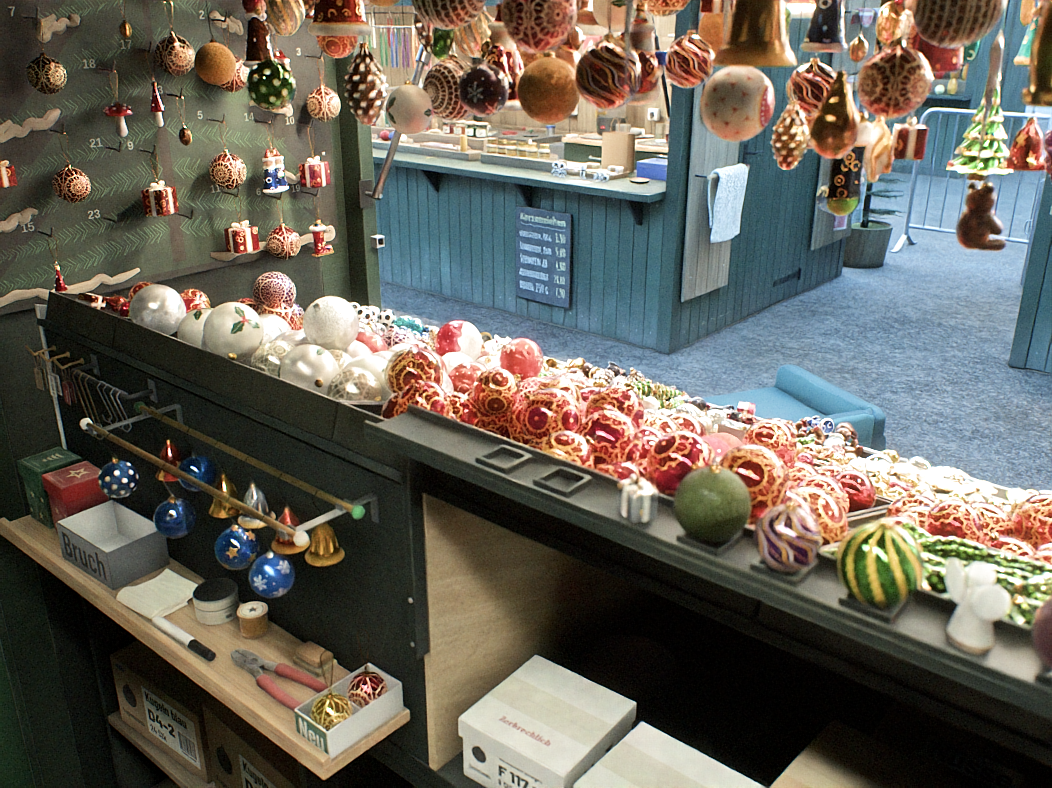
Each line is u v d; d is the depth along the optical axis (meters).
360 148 2.105
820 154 0.750
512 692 1.208
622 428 0.996
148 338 1.401
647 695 1.275
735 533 0.744
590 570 1.370
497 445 0.942
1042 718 0.680
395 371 1.171
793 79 1.131
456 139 6.281
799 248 6.366
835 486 1.128
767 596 0.710
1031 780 1.028
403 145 6.418
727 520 0.732
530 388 1.428
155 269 1.858
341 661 1.276
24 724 1.883
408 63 6.353
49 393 1.772
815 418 1.807
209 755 1.779
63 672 1.933
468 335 1.584
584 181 5.378
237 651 1.282
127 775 2.043
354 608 1.217
